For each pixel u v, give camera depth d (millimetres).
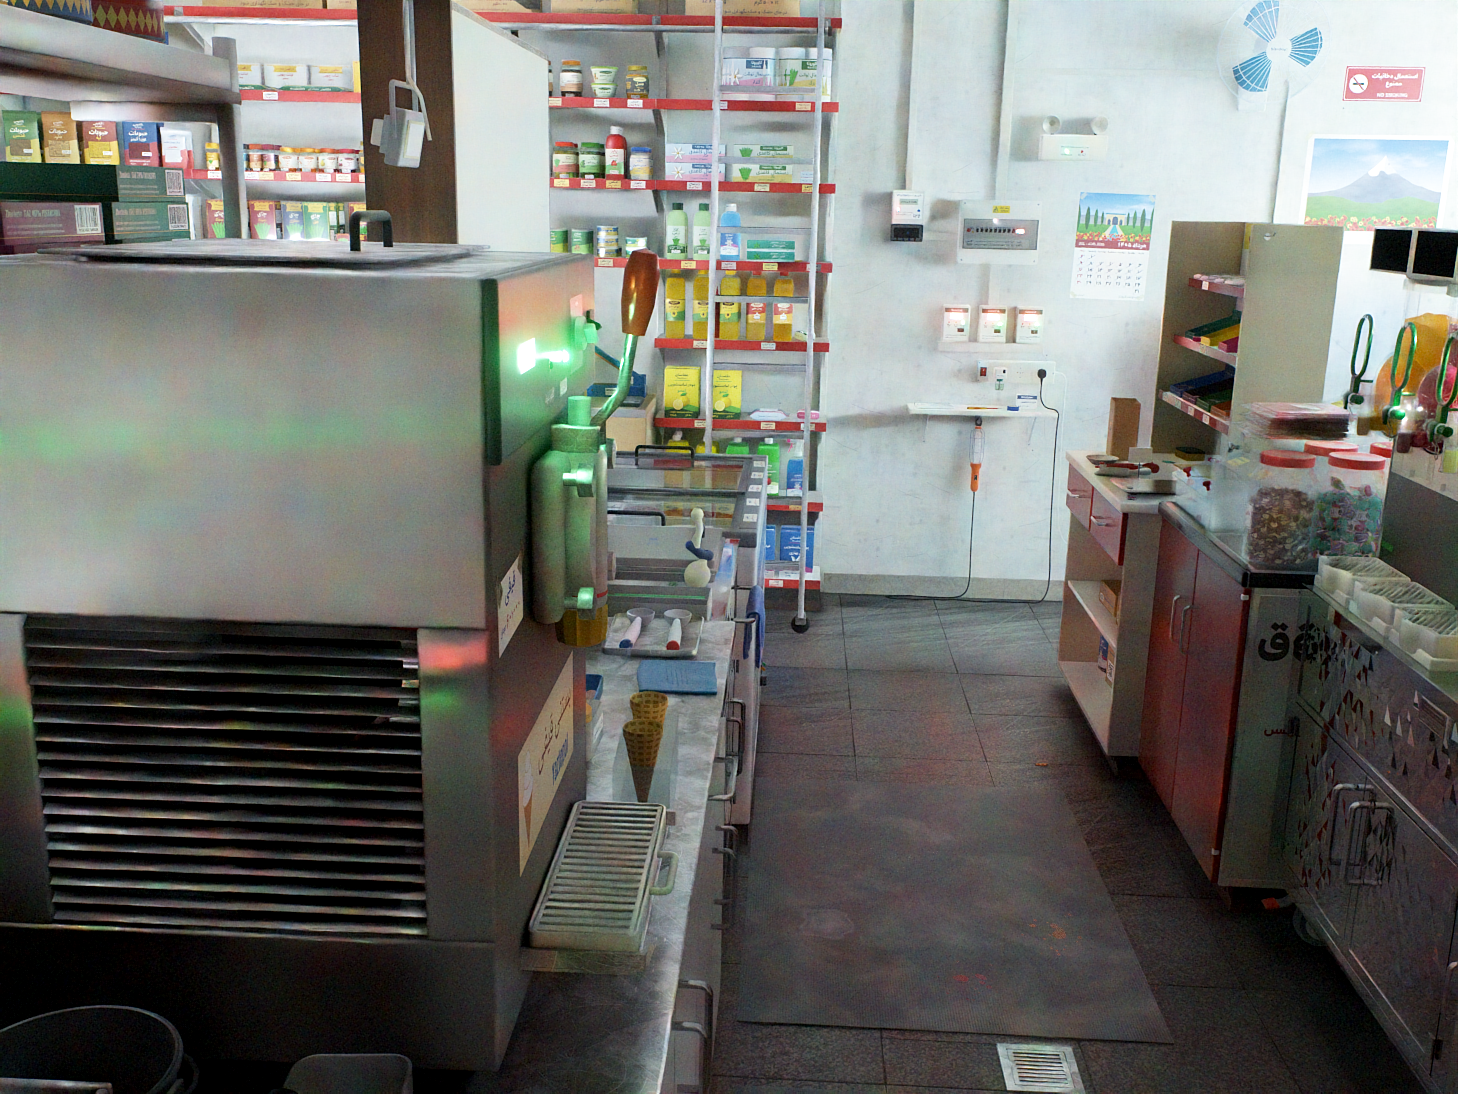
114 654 1379
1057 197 5533
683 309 5464
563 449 1291
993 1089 2653
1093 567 4750
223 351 1058
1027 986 2995
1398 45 5333
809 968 3045
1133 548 3911
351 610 1103
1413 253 2696
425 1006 1187
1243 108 5388
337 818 1155
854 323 5696
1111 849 3649
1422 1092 2679
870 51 5437
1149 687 3909
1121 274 5591
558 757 1455
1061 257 5589
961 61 5428
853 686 4826
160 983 1195
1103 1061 2747
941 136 5500
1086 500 4378
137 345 1060
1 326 1062
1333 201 5481
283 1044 1204
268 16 5242
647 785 1718
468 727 1122
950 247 5602
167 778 1152
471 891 1158
